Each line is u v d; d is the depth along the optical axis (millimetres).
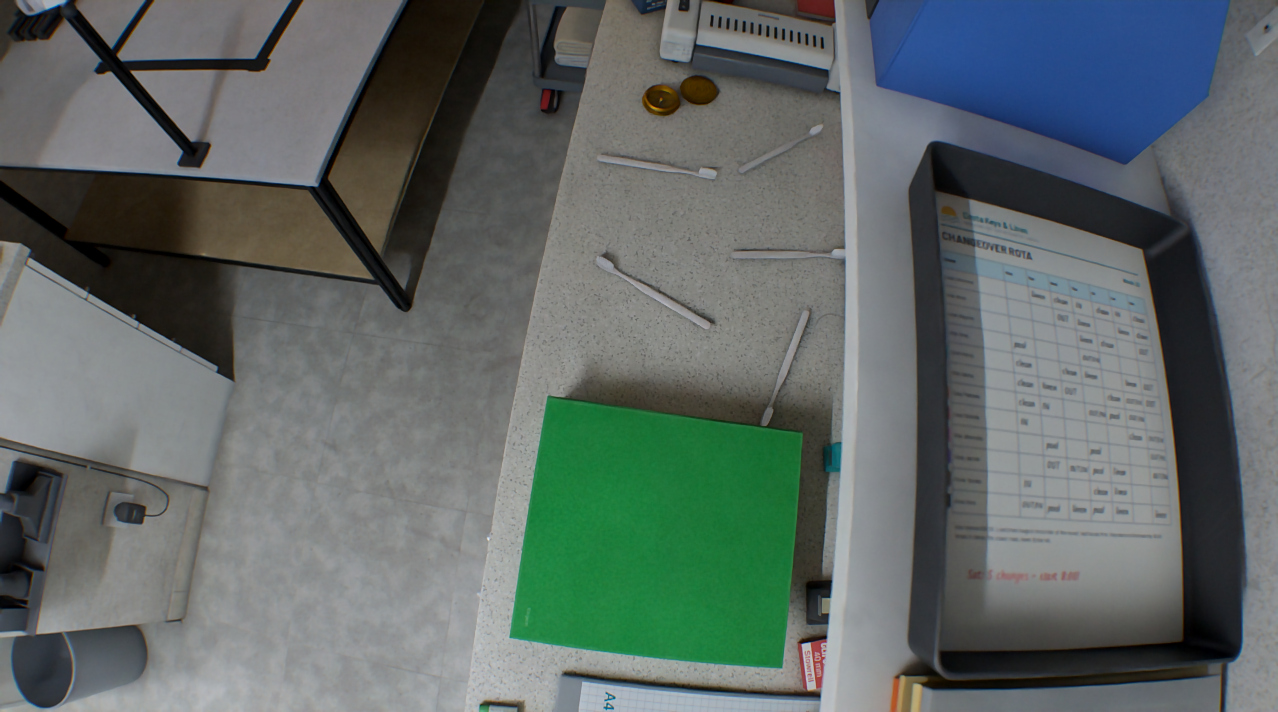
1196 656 272
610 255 859
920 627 279
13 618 776
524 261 1783
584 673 696
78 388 991
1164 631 303
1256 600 293
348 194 1552
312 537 1498
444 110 1928
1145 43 307
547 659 697
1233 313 347
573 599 649
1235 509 292
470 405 1645
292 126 1067
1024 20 322
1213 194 368
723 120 950
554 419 706
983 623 298
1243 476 323
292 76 1105
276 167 1037
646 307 841
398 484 1564
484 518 1561
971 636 295
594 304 835
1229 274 352
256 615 1419
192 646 1369
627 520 680
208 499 1493
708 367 823
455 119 1919
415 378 1653
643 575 663
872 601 305
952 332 347
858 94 406
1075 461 331
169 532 1332
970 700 257
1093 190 350
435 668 1434
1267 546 293
